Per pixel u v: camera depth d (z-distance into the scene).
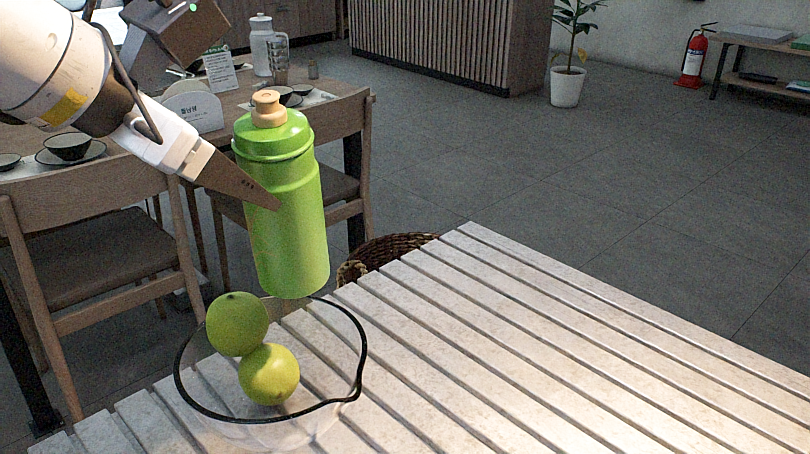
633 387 0.717
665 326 0.817
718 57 4.588
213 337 0.634
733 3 4.389
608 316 0.835
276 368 0.649
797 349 2.018
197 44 0.414
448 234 1.030
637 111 4.140
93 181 1.390
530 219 2.798
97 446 0.640
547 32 4.425
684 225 2.753
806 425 0.671
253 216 0.543
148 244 1.735
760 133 3.779
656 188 3.088
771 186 3.113
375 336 0.797
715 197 3.001
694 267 2.450
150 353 1.991
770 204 2.937
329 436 0.652
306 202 0.541
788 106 4.244
